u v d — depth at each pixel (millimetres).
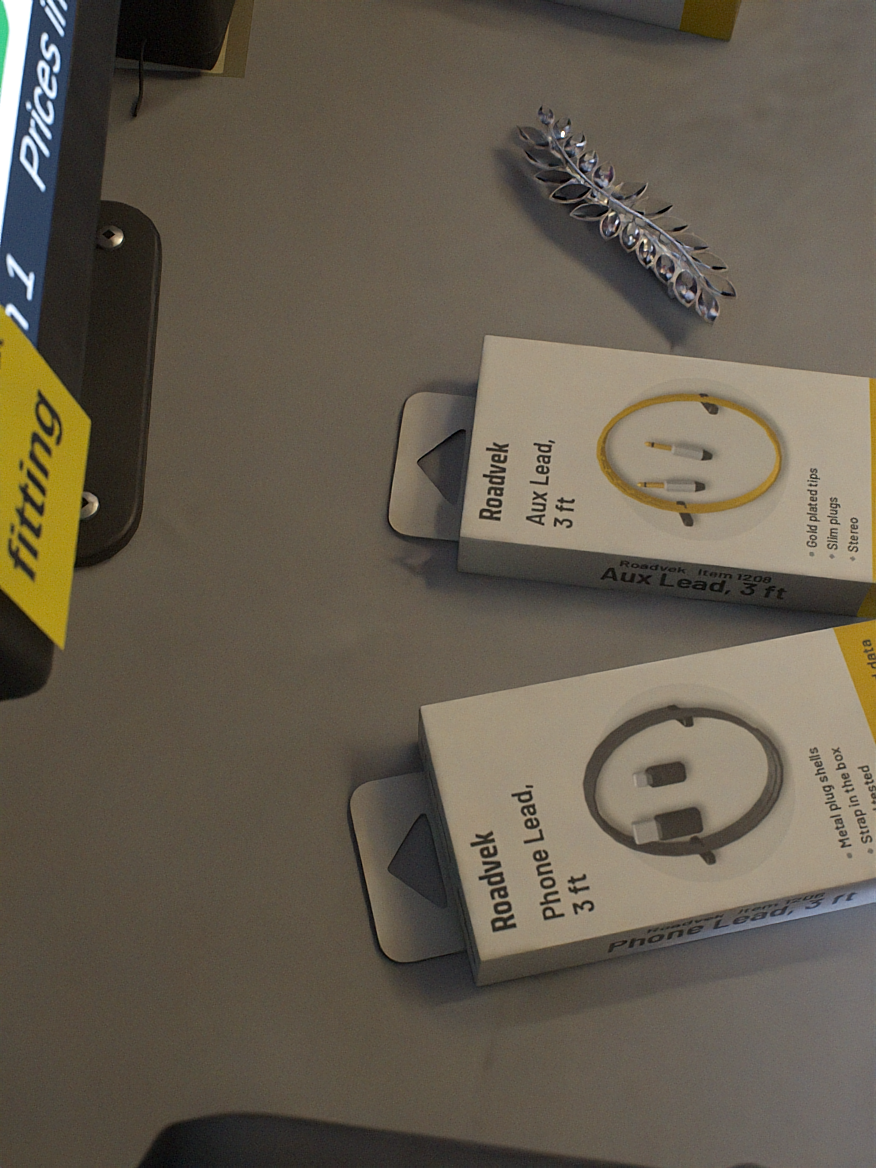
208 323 589
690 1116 471
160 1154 266
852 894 490
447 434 570
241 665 530
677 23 658
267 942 490
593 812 486
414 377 582
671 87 647
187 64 634
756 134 638
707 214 619
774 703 504
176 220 609
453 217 615
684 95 646
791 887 478
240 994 482
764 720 501
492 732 496
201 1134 264
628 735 498
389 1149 264
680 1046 480
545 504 535
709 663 509
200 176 619
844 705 504
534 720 498
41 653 312
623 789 490
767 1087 476
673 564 529
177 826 505
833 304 603
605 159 630
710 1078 476
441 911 494
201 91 638
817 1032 483
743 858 481
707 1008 485
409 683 529
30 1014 478
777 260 611
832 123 642
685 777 493
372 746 519
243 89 639
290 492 559
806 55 657
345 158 626
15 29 336
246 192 617
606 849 481
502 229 613
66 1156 461
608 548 528
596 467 542
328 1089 471
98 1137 463
